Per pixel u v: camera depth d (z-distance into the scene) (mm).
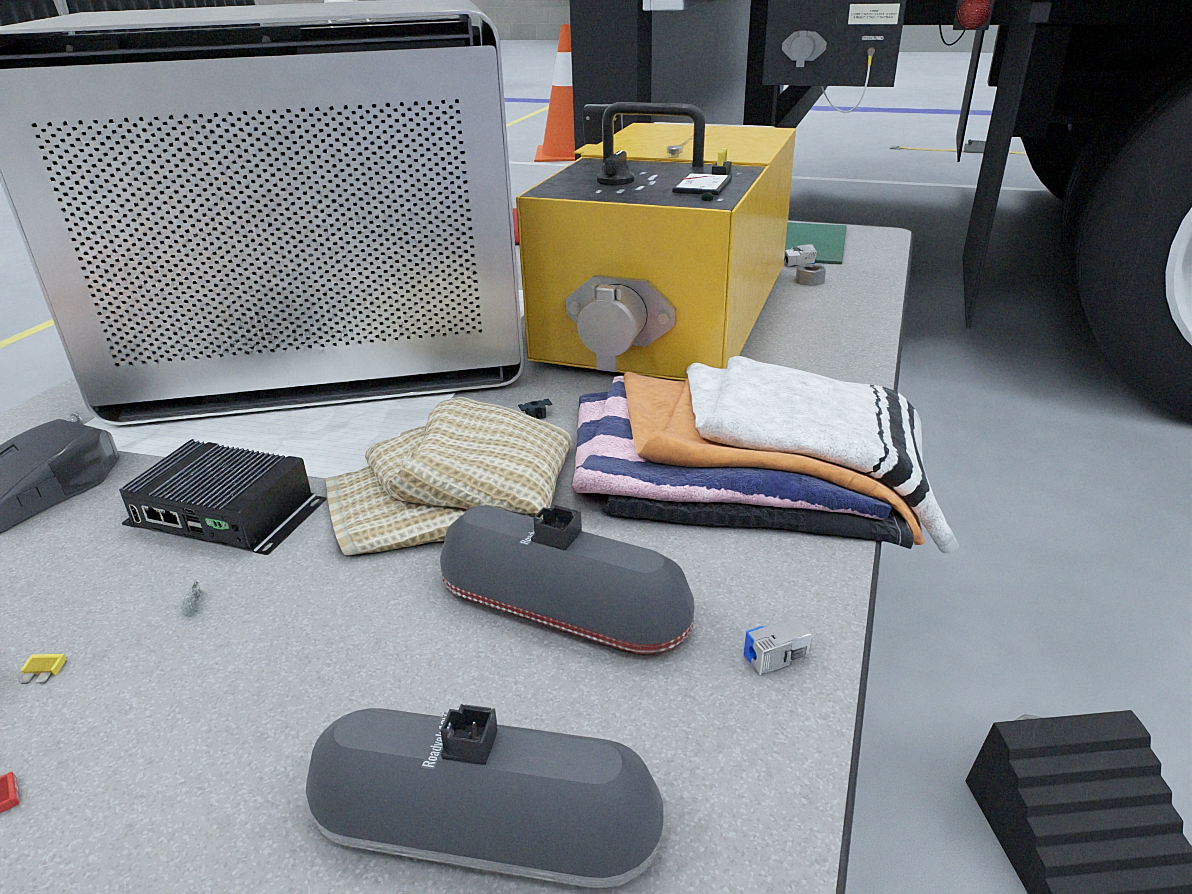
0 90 582
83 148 609
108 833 387
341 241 673
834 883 356
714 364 733
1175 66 2026
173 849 379
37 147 604
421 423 715
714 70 3214
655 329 730
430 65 620
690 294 709
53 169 612
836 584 522
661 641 462
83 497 631
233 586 537
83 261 648
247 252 665
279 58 601
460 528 506
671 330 731
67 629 506
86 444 640
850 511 560
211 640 495
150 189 630
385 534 558
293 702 452
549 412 726
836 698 443
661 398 676
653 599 456
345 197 657
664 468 590
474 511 514
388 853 374
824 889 354
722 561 544
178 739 432
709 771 406
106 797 404
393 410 737
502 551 490
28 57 578
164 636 499
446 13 605
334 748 366
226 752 424
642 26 2076
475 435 610
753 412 609
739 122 3825
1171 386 2043
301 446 687
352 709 446
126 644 494
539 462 590
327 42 604
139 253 652
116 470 664
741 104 3805
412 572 544
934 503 583
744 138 893
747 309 799
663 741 423
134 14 678
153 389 708
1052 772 1109
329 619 507
